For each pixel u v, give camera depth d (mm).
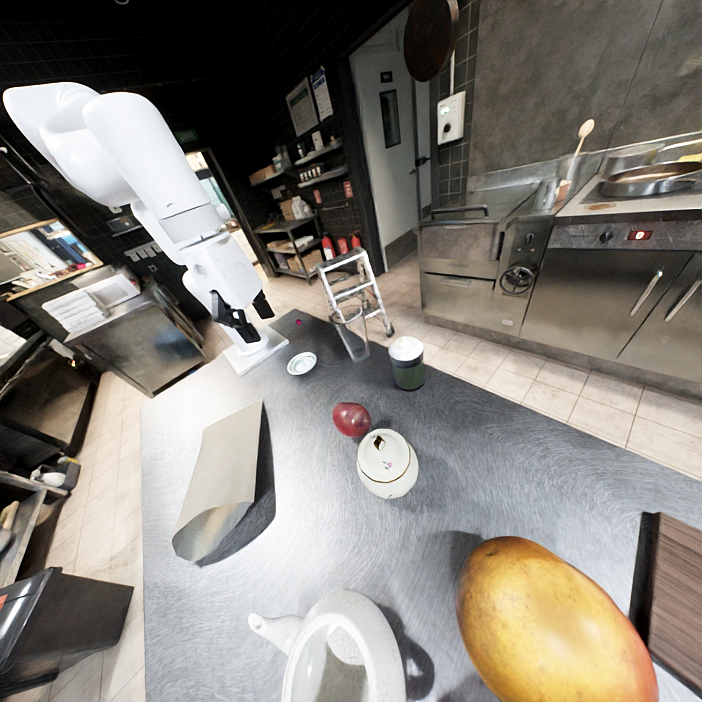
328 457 456
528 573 204
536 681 172
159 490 508
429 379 531
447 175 1837
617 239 929
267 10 2070
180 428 643
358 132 2258
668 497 289
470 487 354
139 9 2114
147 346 2112
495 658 190
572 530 291
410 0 1468
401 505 362
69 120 305
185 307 3711
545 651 173
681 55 956
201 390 755
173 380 2622
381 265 3164
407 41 928
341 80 1988
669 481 300
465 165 1713
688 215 772
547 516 307
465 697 227
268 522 397
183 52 2427
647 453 1002
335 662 261
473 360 1648
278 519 396
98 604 998
